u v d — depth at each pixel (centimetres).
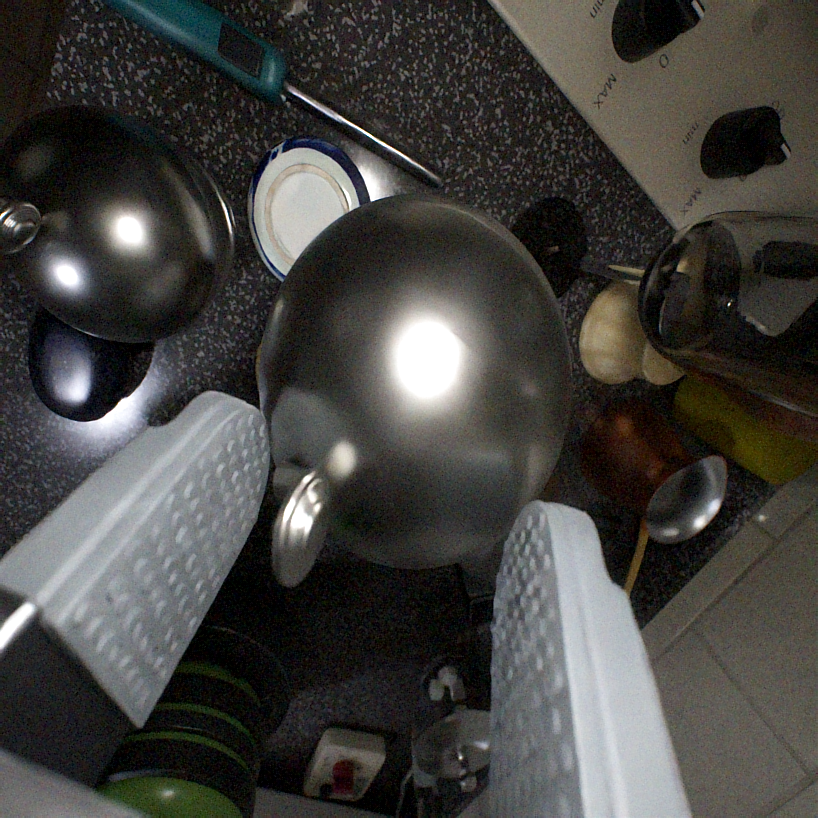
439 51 22.8
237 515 8.9
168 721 26.8
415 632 41.4
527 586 7.2
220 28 18.9
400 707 45.9
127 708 6.4
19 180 14.7
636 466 30.0
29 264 15.5
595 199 27.1
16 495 29.8
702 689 32.3
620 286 29.0
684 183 26.8
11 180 14.7
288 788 49.2
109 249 15.7
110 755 6.6
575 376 32.2
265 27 21.4
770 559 31.9
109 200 15.4
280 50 21.9
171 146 18.2
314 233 21.4
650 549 39.1
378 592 38.5
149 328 18.7
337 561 36.3
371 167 24.6
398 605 39.5
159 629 6.8
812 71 25.2
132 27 20.7
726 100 25.1
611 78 23.8
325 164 20.2
